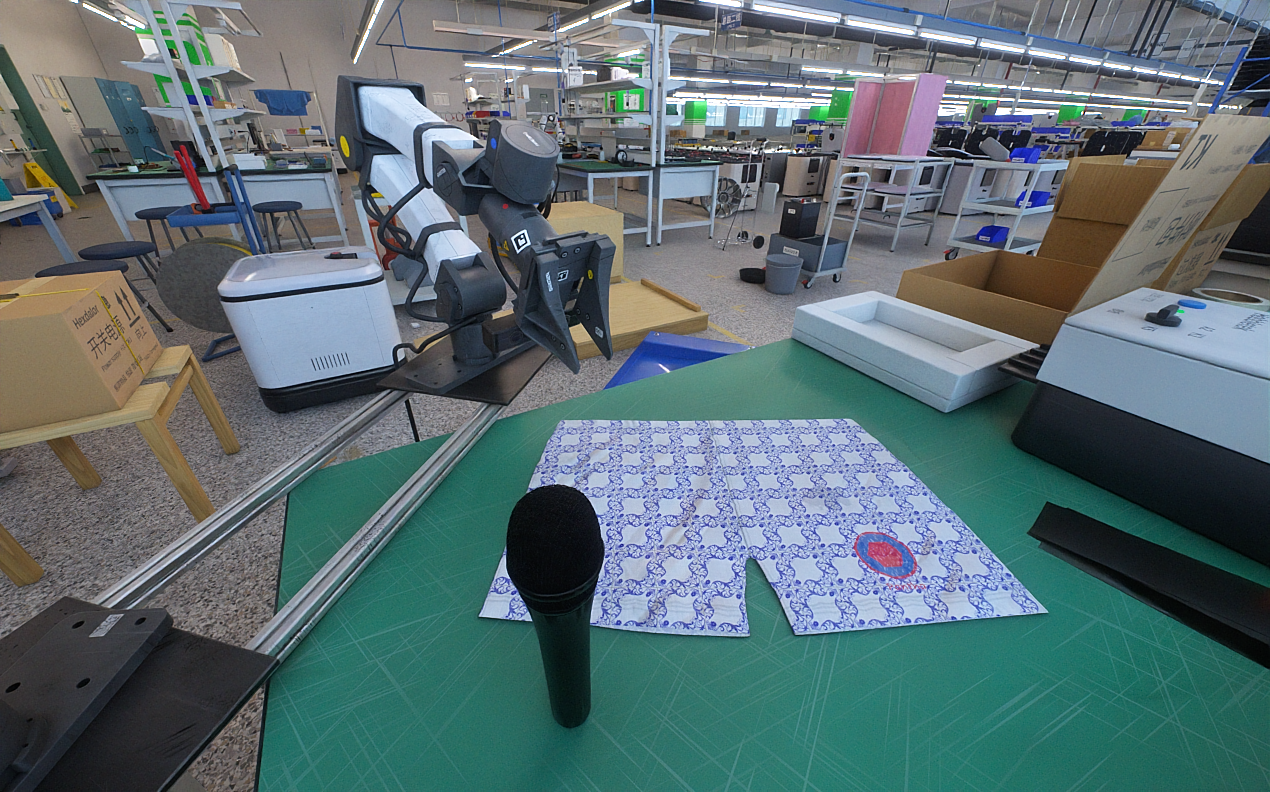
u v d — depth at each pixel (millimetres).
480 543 423
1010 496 483
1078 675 325
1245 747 288
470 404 2109
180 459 1340
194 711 277
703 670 326
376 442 1853
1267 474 393
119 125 8654
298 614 338
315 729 292
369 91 565
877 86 6281
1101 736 293
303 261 1987
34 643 312
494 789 267
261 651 315
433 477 477
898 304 825
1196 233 837
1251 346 423
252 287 1760
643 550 414
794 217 3674
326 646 338
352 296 1934
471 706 305
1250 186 841
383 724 295
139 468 1703
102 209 6569
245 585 1278
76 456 1551
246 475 1674
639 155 4617
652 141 4354
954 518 451
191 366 1604
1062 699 311
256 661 303
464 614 361
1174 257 867
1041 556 415
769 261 3456
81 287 1270
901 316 818
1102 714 304
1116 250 626
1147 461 456
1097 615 365
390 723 296
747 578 392
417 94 628
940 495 483
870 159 4756
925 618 359
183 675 295
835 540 425
